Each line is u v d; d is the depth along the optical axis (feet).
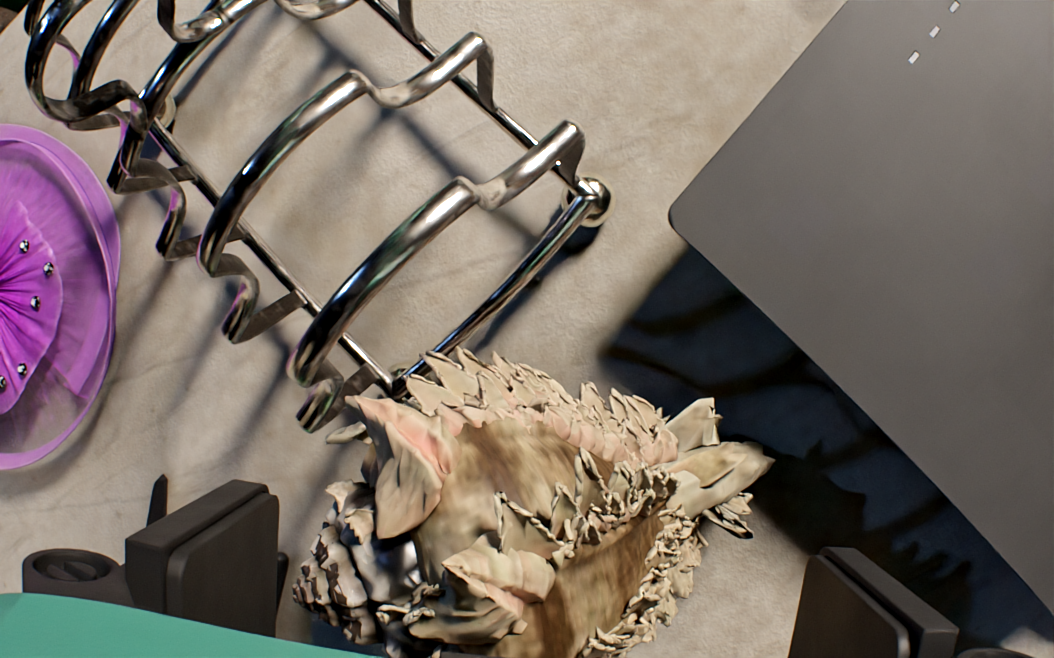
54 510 0.817
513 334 0.720
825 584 0.363
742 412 0.693
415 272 0.731
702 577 0.706
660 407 0.704
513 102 0.710
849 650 0.320
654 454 0.601
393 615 0.483
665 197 0.694
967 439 0.552
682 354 0.699
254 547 0.357
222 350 0.766
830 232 0.563
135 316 0.782
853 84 0.554
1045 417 0.541
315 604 0.516
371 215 0.735
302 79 0.739
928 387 0.556
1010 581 0.660
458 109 0.718
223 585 0.317
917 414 0.558
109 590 0.236
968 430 0.552
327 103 0.434
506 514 0.447
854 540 0.683
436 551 0.477
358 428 0.558
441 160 0.722
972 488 0.553
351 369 0.745
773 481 0.692
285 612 0.772
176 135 0.764
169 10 0.392
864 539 0.681
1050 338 0.538
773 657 0.699
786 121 0.563
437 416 0.500
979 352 0.548
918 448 0.559
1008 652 0.261
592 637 0.500
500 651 0.472
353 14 0.728
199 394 0.773
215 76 0.754
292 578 0.768
